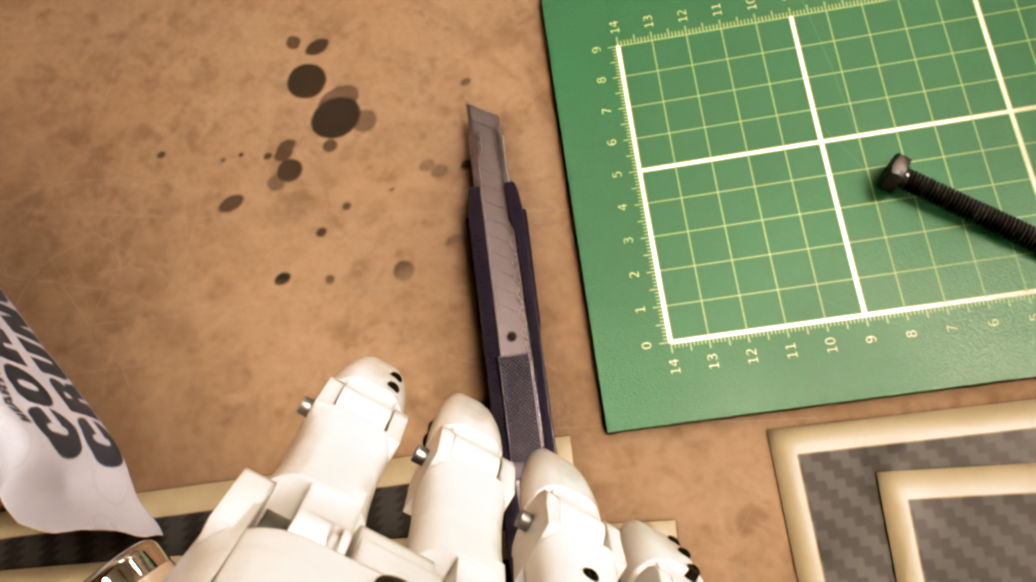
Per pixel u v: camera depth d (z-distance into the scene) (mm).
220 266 252
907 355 226
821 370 227
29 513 177
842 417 226
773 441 225
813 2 259
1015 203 236
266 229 254
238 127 265
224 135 265
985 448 220
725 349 230
